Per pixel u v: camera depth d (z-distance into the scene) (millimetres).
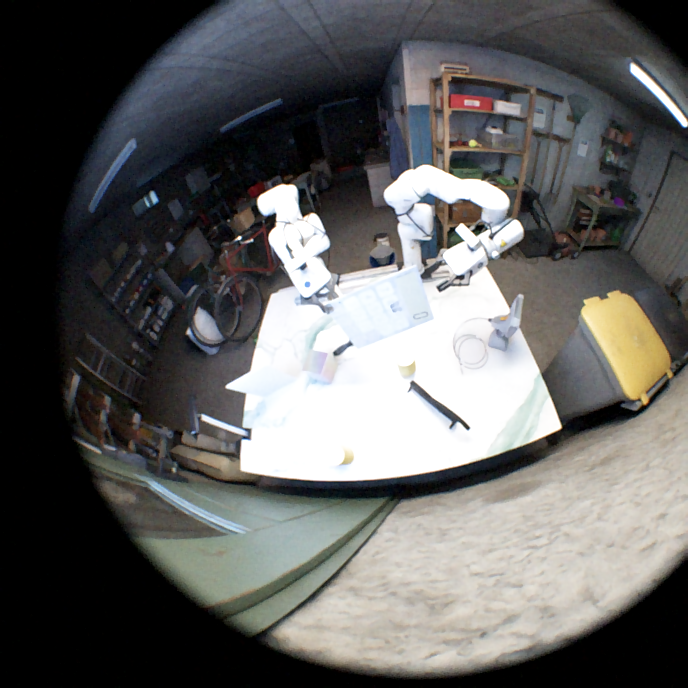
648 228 1948
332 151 6181
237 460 936
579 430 1132
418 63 1024
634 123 1182
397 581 137
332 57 952
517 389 807
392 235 2843
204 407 1372
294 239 556
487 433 710
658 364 543
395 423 762
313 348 990
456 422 722
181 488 255
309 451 683
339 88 2448
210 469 718
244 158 4544
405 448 699
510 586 86
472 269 566
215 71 348
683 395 302
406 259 1128
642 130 1217
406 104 1347
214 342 1747
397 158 1913
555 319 1834
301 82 1430
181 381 1523
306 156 6543
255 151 4662
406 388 851
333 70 1341
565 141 1583
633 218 2016
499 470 945
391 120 1582
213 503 267
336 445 620
